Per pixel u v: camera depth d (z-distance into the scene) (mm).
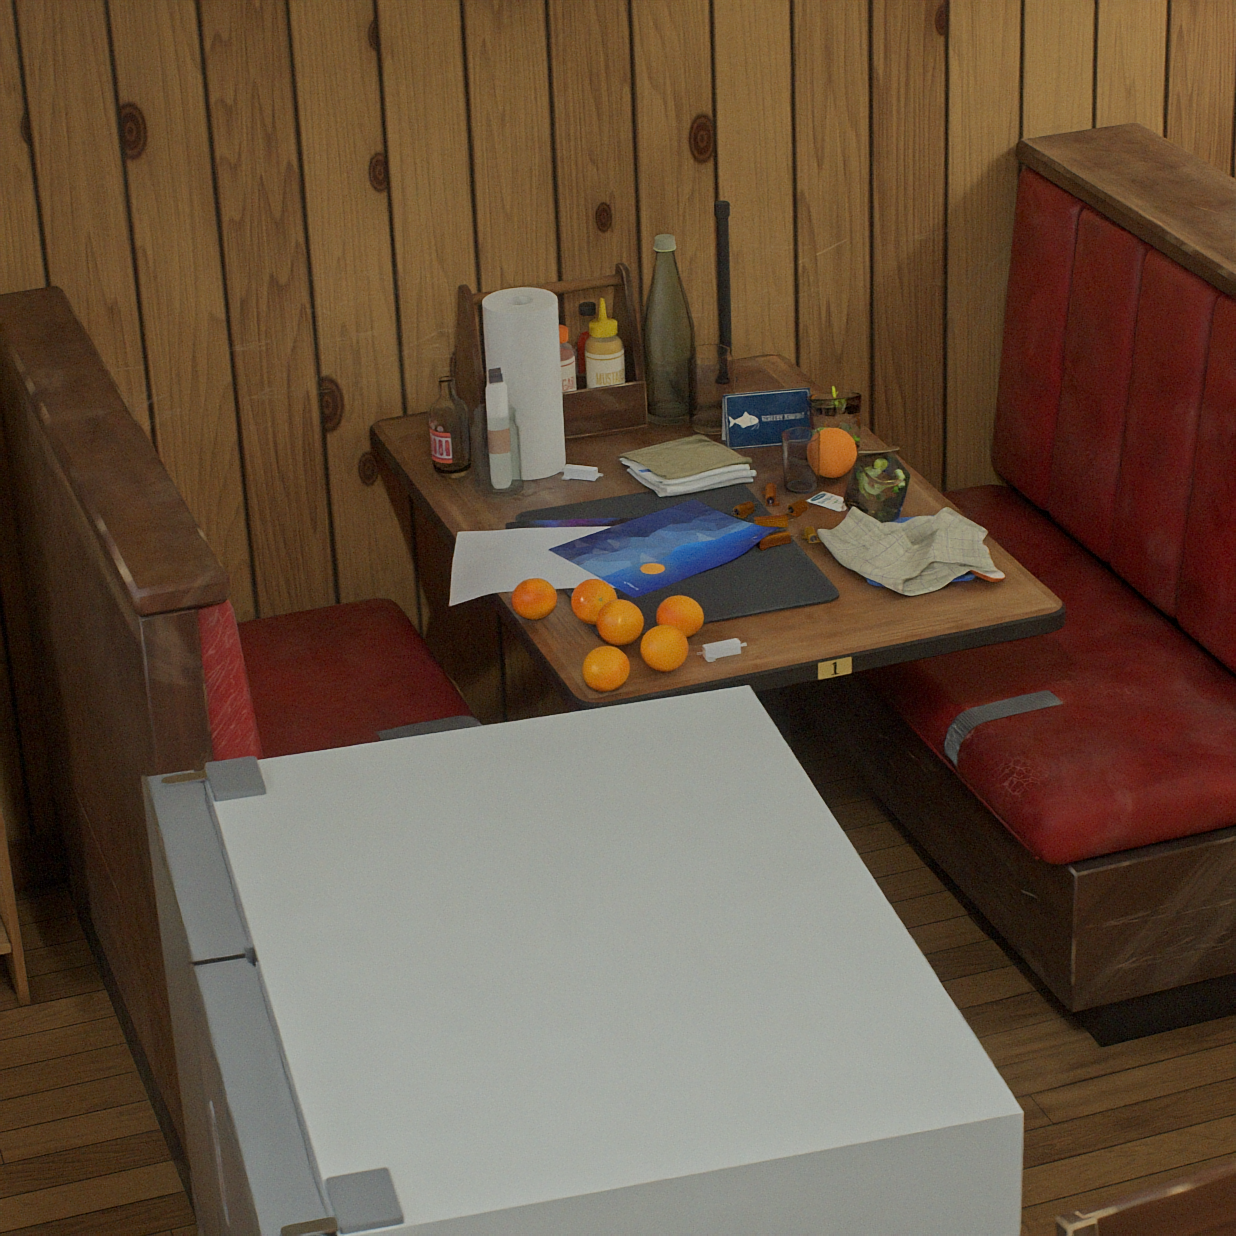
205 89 4890
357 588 5335
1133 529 5132
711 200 5258
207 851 3443
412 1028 3114
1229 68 5486
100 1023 4977
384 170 5044
